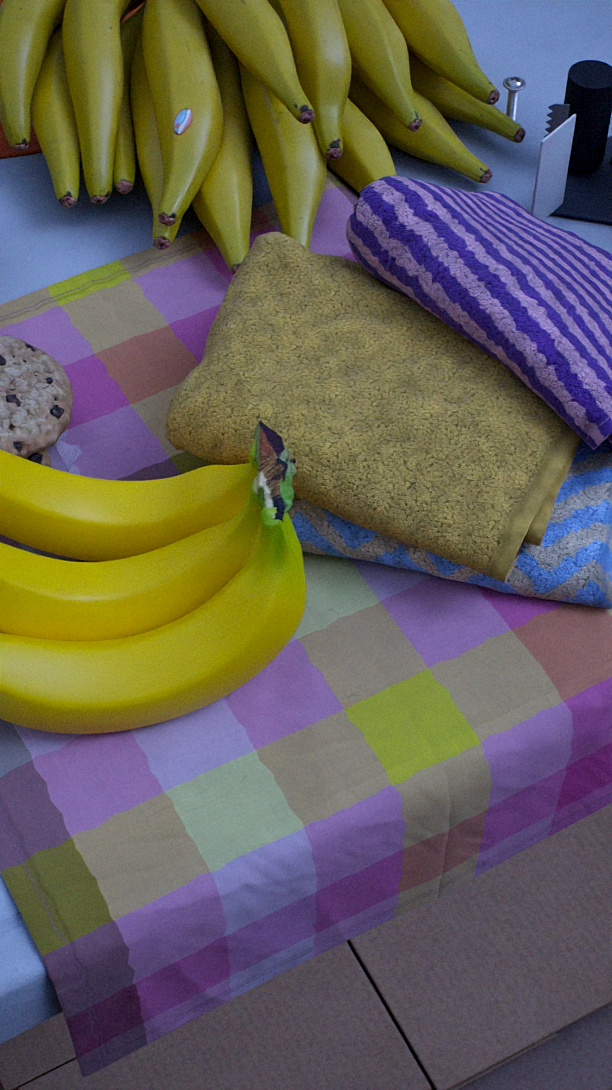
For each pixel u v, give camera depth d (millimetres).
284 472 635
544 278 703
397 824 651
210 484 681
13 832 632
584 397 670
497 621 696
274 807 638
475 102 895
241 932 649
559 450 684
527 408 691
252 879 628
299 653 685
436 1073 1227
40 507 674
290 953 690
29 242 854
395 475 674
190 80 827
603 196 870
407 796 647
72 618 656
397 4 886
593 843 1348
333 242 849
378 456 676
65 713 634
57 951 601
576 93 845
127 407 777
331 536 698
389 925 1302
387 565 715
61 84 868
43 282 834
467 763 657
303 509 698
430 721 663
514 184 882
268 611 632
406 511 672
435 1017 1254
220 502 676
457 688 673
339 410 686
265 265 732
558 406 679
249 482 669
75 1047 645
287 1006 1262
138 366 794
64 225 863
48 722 638
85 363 796
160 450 759
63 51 886
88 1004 623
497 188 880
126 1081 1230
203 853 625
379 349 708
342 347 707
